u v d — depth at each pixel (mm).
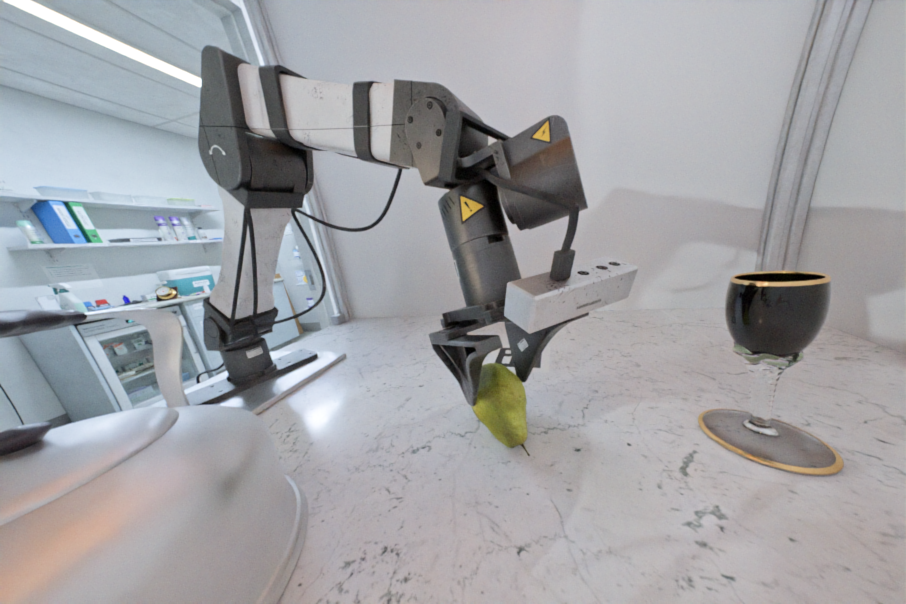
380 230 763
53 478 158
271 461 221
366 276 822
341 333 745
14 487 154
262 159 330
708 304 564
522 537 207
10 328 165
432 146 223
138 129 2930
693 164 516
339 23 654
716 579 180
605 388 356
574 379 383
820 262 454
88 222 2444
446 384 416
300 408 415
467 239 241
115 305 2694
